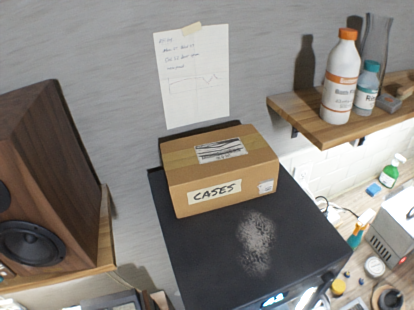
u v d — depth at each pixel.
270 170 0.457
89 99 0.469
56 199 0.331
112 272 0.817
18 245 0.352
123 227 0.703
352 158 0.889
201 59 0.498
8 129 0.256
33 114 0.305
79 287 0.815
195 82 0.524
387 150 0.966
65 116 0.425
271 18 0.491
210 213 0.474
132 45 0.439
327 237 0.404
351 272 0.731
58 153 0.369
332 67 0.428
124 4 0.392
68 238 0.354
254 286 0.355
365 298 0.652
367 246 0.792
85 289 0.833
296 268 0.369
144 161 0.598
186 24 0.448
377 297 0.630
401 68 0.712
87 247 0.399
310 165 0.795
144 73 0.478
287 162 0.765
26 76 0.398
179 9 0.428
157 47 0.456
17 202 0.292
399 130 0.915
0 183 0.265
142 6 0.404
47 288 0.766
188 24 0.450
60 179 0.359
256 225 0.443
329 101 0.467
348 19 0.544
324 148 0.453
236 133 0.518
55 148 0.361
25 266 0.377
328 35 0.556
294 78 0.600
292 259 0.382
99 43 0.416
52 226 0.332
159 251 0.824
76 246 0.369
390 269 0.706
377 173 1.048
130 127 0.535
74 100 0.459
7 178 0.267
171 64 0.485
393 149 0.987
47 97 0.358
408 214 0.645
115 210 0.656
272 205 0.474
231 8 0.455
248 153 0.465
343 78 0.423
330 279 0.368
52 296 0.803
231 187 0.455
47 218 0.321
